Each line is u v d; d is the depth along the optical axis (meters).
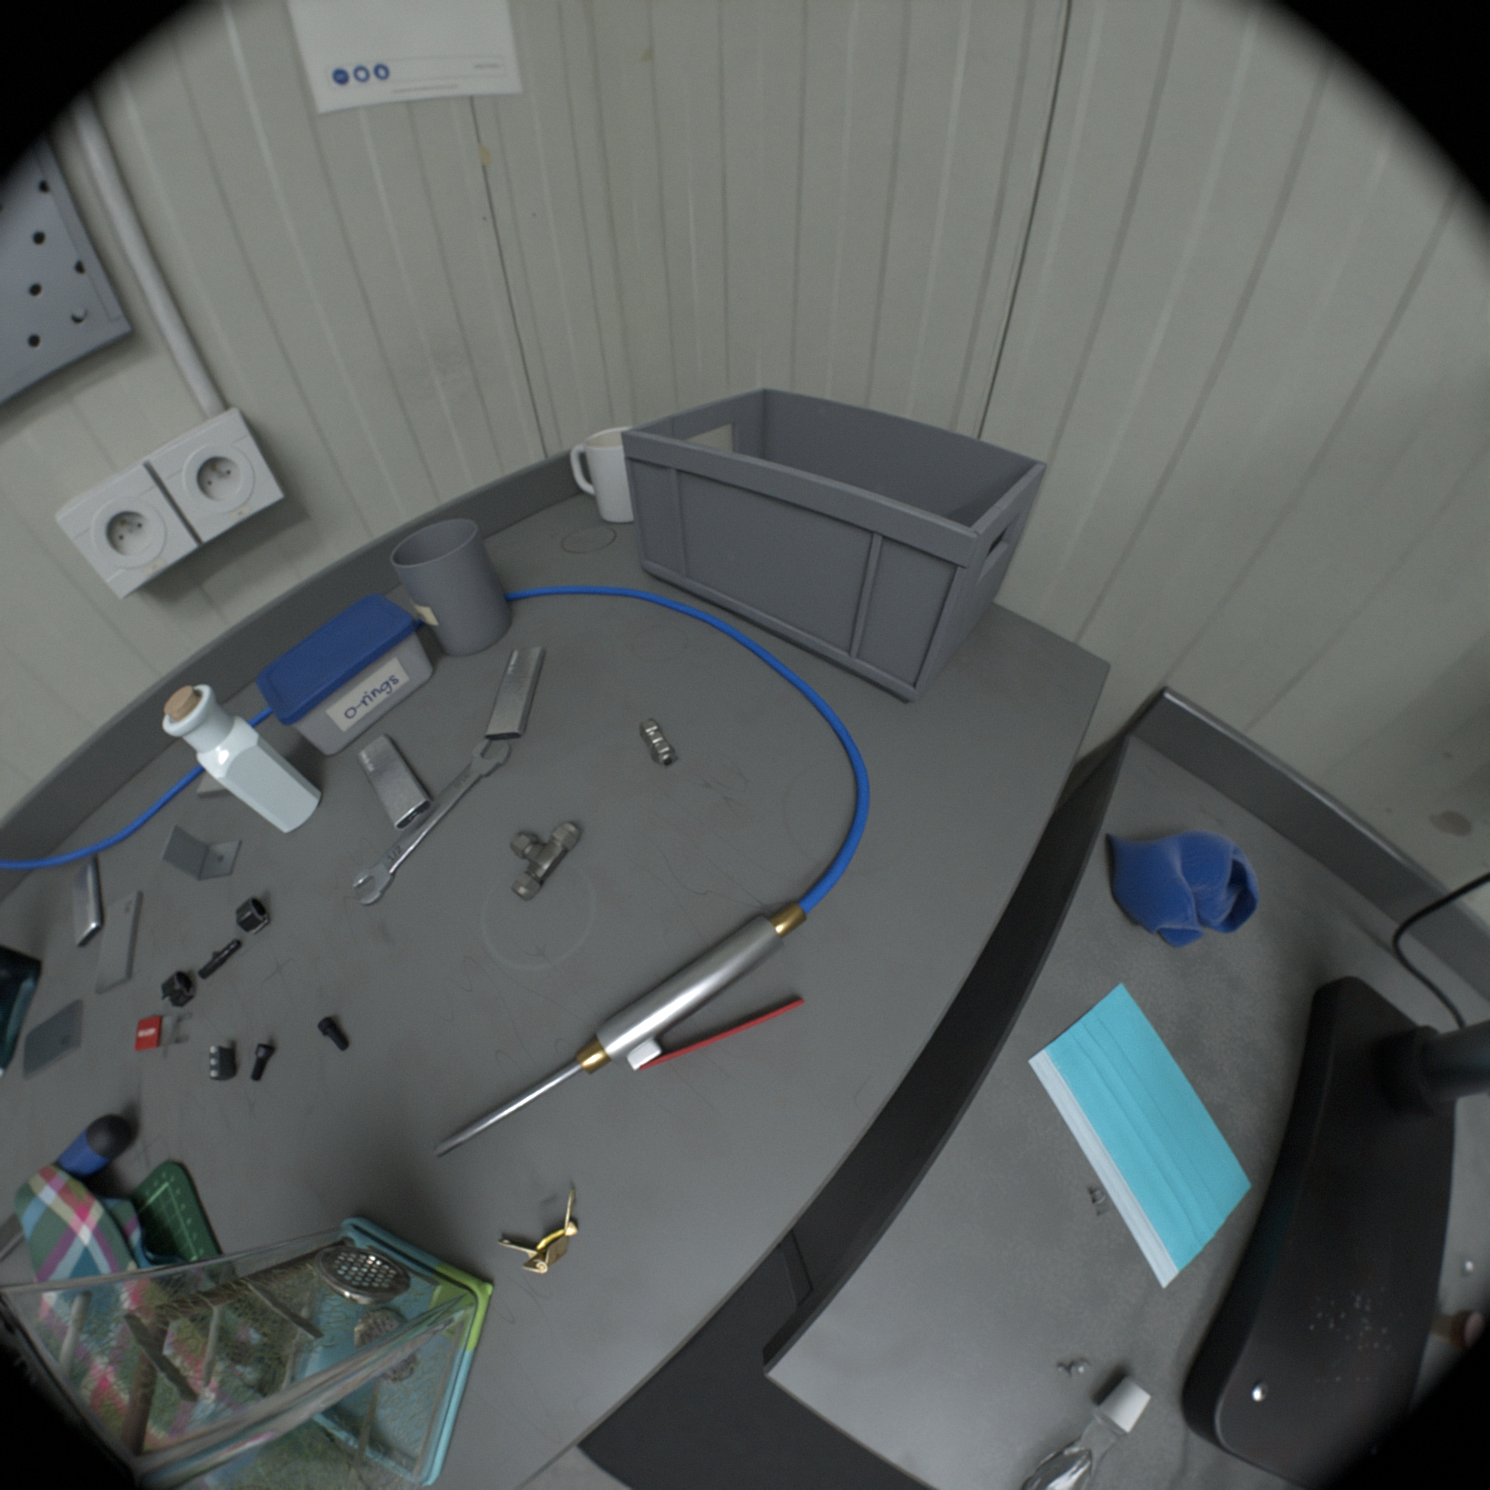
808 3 0.163
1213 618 0.310
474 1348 0.134
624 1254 0.170
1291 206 0.114
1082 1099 0.237
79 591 0.245
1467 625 0.159
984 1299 0.177
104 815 0.309
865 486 0.448
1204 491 0.263
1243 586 0.279
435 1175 0.185
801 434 0.451
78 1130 0.154
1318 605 0.241
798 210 0.306
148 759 0.346
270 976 0.239
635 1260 0.168
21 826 0.247
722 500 0.346
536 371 0.484
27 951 0.218
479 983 0.247
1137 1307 0.158
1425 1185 0.126
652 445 0.344
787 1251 0.295
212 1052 0.193
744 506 0.337
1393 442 0.150
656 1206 0.184
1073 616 0.405
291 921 0.262
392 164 0.241
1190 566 0.303
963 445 0.360
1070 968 0.289
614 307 0.496
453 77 0.211
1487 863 0.191
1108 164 0.164
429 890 0.280
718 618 0.434
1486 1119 0.144
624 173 0.353
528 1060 0.223
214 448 0.262
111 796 0.323
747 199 0.320
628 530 0.544
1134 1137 0.215
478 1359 0.134
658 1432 0.512
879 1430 0.139
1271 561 0.253
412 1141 0.194
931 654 0.313
